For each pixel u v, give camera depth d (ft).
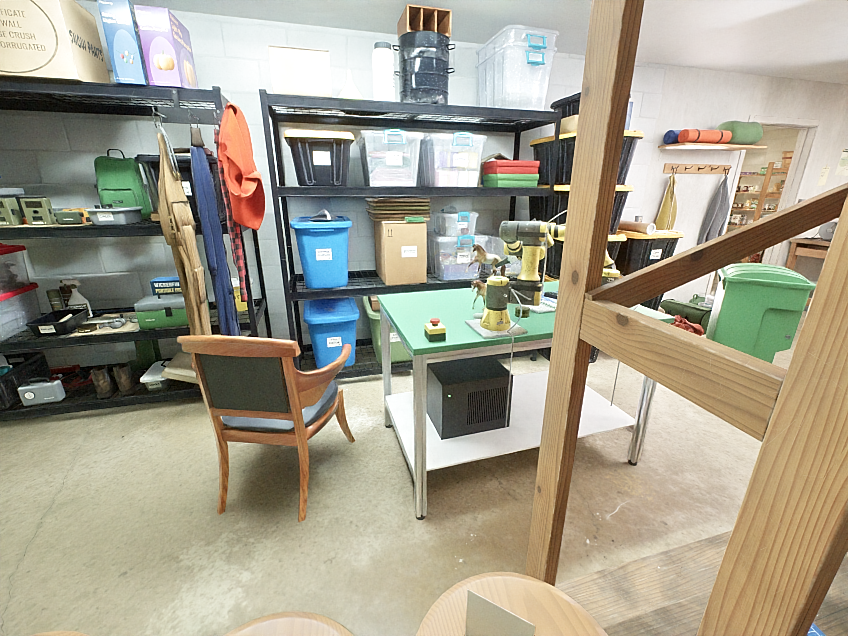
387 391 7.435
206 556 4.996
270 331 10.274
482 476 6.397
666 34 9.050
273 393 5.101
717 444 7.216
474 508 5.757
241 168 6.688
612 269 5.630
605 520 5.556
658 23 8.449
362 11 7.919
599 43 2.216
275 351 4.821
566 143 8.976
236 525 5.455
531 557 3.600
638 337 2.132
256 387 5.090
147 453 6.924
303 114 8.972
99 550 5.074
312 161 7.797
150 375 8.303
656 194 12.565
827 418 1.336
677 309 13.252
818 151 13.896
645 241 9.824
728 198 13.075
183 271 7.155
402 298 6.712
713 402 1.741
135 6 6.180
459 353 4.893
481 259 5.935
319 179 7.954
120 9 6.113
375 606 4.405
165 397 8.261
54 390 7.741
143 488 6.120
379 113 8.829
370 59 9.131
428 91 7.813
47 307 8.927
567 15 8.072
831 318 1.302
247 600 4.465
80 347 9.362
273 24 8.418
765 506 1.558
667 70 11.307
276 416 5.258
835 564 1.419
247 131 7.198
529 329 5.258
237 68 8.488
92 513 5.648
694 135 11.163
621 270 10.450
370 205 9.125
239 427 5.476
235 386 5.121
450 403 5.924
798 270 15.601
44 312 8.934
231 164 6.670
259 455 6.881
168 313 7.798
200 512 5.671
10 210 6.697
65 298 8.496
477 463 6.699
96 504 5.808
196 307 7.108
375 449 7.049
